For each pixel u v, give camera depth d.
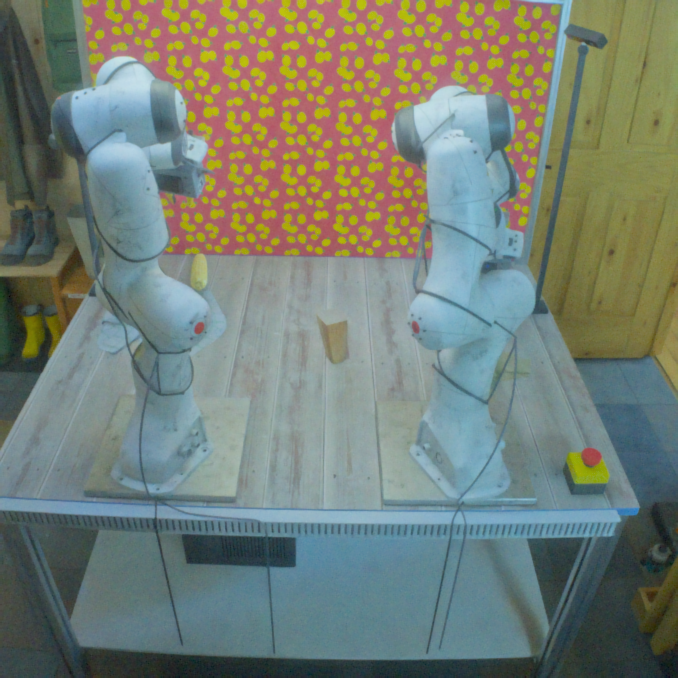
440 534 1.293
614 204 2.772
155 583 1.867
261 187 2.014
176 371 1.263
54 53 2.420
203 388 1.590
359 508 1.298
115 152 1.025
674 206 2.775
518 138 1.926
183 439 1.324
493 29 1.758
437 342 1.166
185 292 1.164
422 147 1.188
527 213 2.056
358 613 1.808
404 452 1.405
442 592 1.867
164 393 1.278
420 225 2.082
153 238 1.106
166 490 1.290
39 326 3.122
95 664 1.891
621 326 3.109
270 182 2.006
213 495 1.296
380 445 1.421
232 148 1.947
